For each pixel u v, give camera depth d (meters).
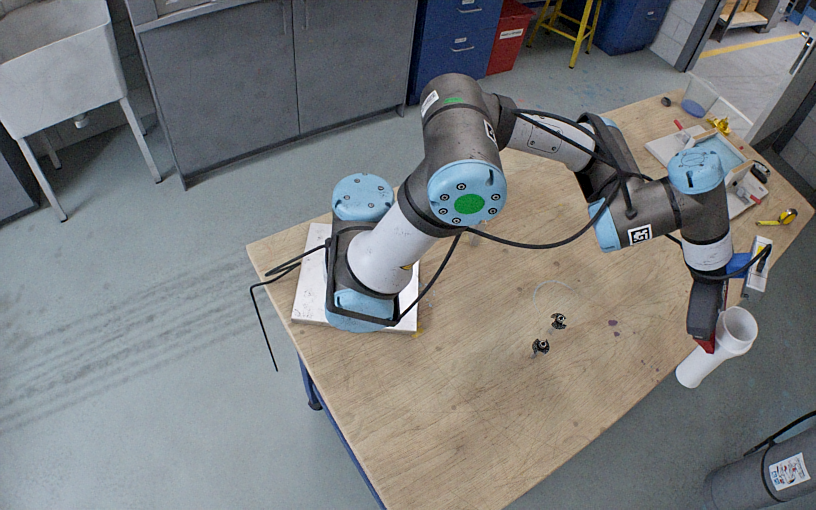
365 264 0.557
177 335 1.659
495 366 0.754
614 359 0.770
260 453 1.434
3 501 1.202
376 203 0.653
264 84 1.877
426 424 0.691
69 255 1.828
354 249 0.570
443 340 0.778
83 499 1.265
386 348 0.763
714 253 0.466
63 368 1.529
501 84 2.761
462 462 0.658
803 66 1.719
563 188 1.015
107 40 1.447
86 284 1.752
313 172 2.194
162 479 1.346
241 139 2.034
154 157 2.207
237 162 2.203
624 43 3.043
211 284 1.800
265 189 2.113
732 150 1.068
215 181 2.127
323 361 0.743
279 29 1.712
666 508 1.354
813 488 0.921
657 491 1.393
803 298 1.939
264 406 1.531
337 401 0.705
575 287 0.857
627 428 1.538
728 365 1.700
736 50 3.746
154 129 2.336
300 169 2.201
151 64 1.534
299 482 1.389
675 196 0.447
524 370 0.752
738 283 0.889
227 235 1.946
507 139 0.502
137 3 1.285
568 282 0.863
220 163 2.152
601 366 0.761
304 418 1.517
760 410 1.572
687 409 1.582
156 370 1.569
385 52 2.075
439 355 0.761
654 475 1.429
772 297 1.931
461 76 0.495
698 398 1.610
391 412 0.700
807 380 1.653
